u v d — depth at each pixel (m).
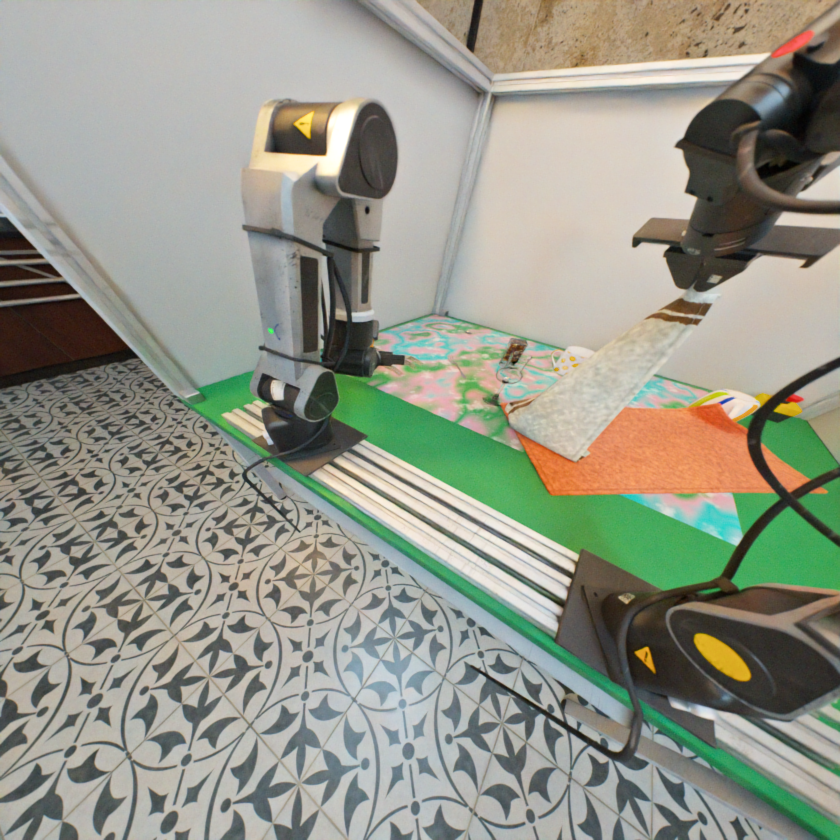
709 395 0.644
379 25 0.415
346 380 0.632
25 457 1.085
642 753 0.468
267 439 0.387
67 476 1.037
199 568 0.836
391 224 0.666
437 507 0.357
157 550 0.864
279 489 0.977
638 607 0.227
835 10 0.125
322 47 0.383
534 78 0.566
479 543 0.324
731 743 0.214
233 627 0.733
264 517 0.985
